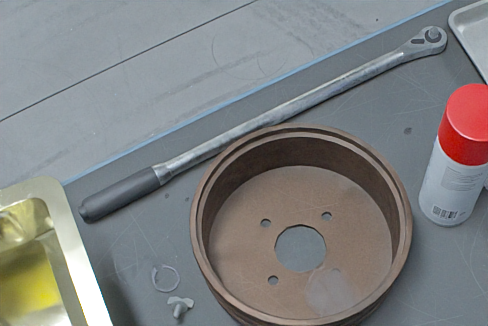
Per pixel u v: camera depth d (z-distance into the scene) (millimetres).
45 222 916
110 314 1015
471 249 1046
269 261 1031
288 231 1049
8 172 2017
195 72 2102
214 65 2108
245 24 2145
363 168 1020
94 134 2049
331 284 1023
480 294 1029
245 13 2155
